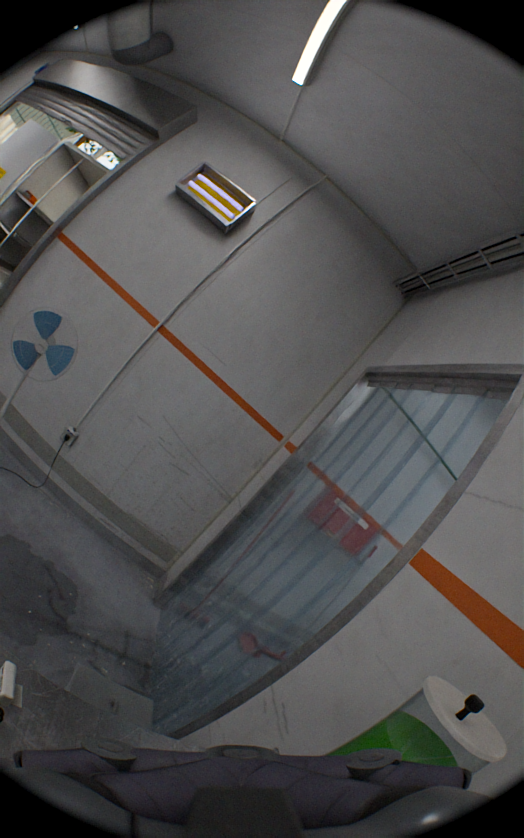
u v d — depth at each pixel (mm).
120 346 1955
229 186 1854
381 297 2245
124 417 2024
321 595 2514
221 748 67
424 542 757
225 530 1937
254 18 708
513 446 704
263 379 2167
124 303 1918
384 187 1737
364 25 535
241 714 704
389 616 668
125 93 1408
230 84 1502
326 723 521
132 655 1373
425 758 183
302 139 1777
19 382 1432
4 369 1791
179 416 2095
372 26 520
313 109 1426
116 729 354
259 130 1868
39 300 1782
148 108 1494
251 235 1978
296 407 2237
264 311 2103
